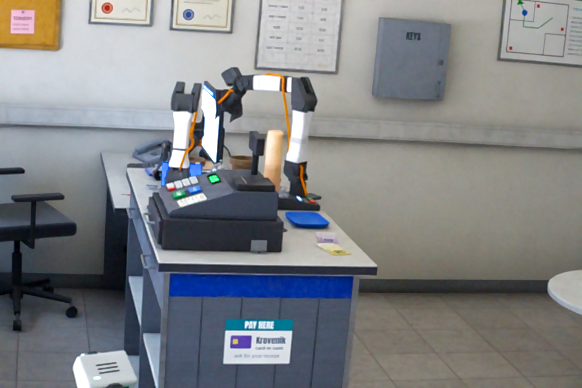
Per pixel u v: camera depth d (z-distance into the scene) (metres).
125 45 5.569
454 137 6.040
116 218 5.751
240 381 3.433
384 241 6.147
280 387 3.469
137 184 4.234
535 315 6.015
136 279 4.565
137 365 4.582
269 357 3.434
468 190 6.188
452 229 6.223
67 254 5.761
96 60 5.554
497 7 5.967
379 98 5.941
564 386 4.996
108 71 5.582
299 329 3.435
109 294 5.763
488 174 6.193
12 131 5.542
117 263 5.810
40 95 5.531
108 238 5.767
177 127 3.853
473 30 5.968
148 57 5.611
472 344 5.479
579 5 6.059
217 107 4.346
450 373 5.067
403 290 6.236
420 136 5.993
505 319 5.908
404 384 4.893
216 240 3.410
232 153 5.832
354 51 5.847
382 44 5.771
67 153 5.634
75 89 5.565
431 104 6.016
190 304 3.335
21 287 5.337
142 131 5.696
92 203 5.727
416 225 6.167
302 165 4.187
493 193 6.228
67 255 5.763
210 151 5.102
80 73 5.551
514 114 6.141
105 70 5.577
